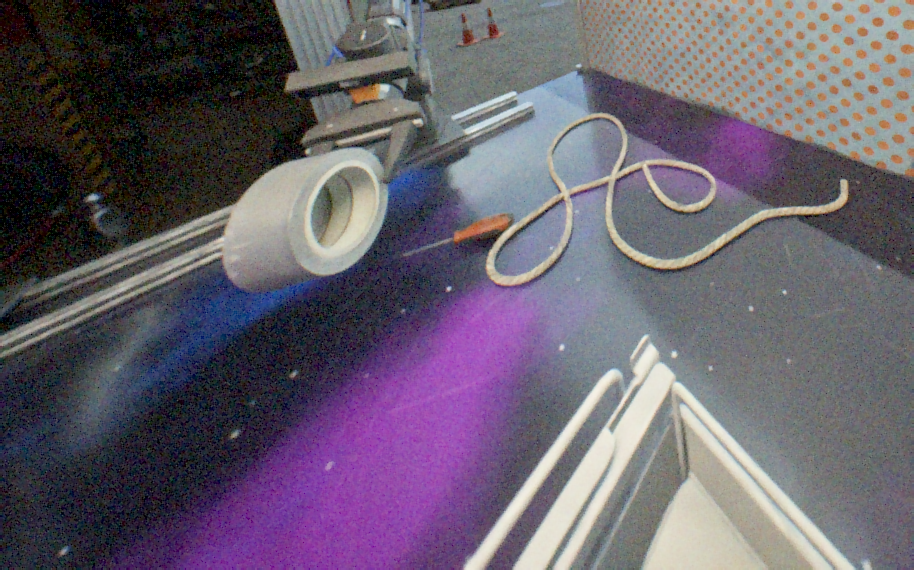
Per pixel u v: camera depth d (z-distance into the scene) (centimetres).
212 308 37.4
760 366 28.0
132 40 468.4
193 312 37.2
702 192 47.8
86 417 28.8
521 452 24.4
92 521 23.1
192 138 271.3
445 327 33.3
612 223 43.1
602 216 45.2
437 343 31.9
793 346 29.1
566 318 33.0
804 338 29.6
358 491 23.3
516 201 49.4
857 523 20.2
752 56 60.9
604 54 95.7
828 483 21.8
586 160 57.5
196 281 41.1
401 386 28.9
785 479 22.1
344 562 20.6
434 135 64.8
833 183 47.2
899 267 34.9
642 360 19.8
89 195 144.3
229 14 623.8
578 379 28.3
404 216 48.5
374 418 27.0
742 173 50.8
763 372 27.6
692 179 50.5
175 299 38.9
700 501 19.7
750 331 30.5
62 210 189.8
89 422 28.5
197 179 213.3
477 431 25.7
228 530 22.2
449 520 21.7
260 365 31.5
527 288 36.4
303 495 23.4
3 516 23.7
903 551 19.2
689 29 71.3
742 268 36.4
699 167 51.9
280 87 377.1
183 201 192.7
